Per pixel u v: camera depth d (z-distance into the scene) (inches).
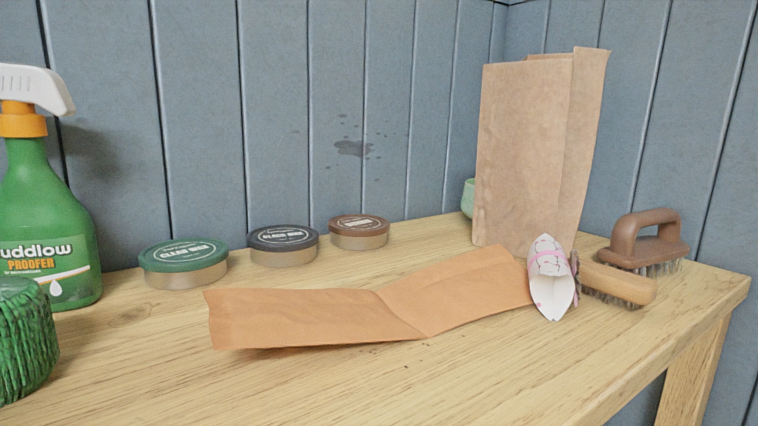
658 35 22.92
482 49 29.84
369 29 23.89
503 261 19.09
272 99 21.37
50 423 9.79
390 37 24.88
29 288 10.78
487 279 17.34
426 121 28.13
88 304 15.29
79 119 16.76
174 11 17.91
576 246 24.45
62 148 16.83
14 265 13.92
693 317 16.20
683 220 23.00
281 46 21.04
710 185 21.84
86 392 10.87
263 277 18.48
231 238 21.70
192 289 17.05
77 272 14.74
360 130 25.07
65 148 16.71
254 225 22.31
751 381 21.39
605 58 19.57
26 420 9.86
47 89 13.41
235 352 12.85
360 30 23.55
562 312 15.68
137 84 17.69
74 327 13.92
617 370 12.64
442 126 29.14
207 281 17.49
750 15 19.75
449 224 28.19
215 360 12.41
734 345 21.79
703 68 21.45
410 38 25.78
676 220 20.55
